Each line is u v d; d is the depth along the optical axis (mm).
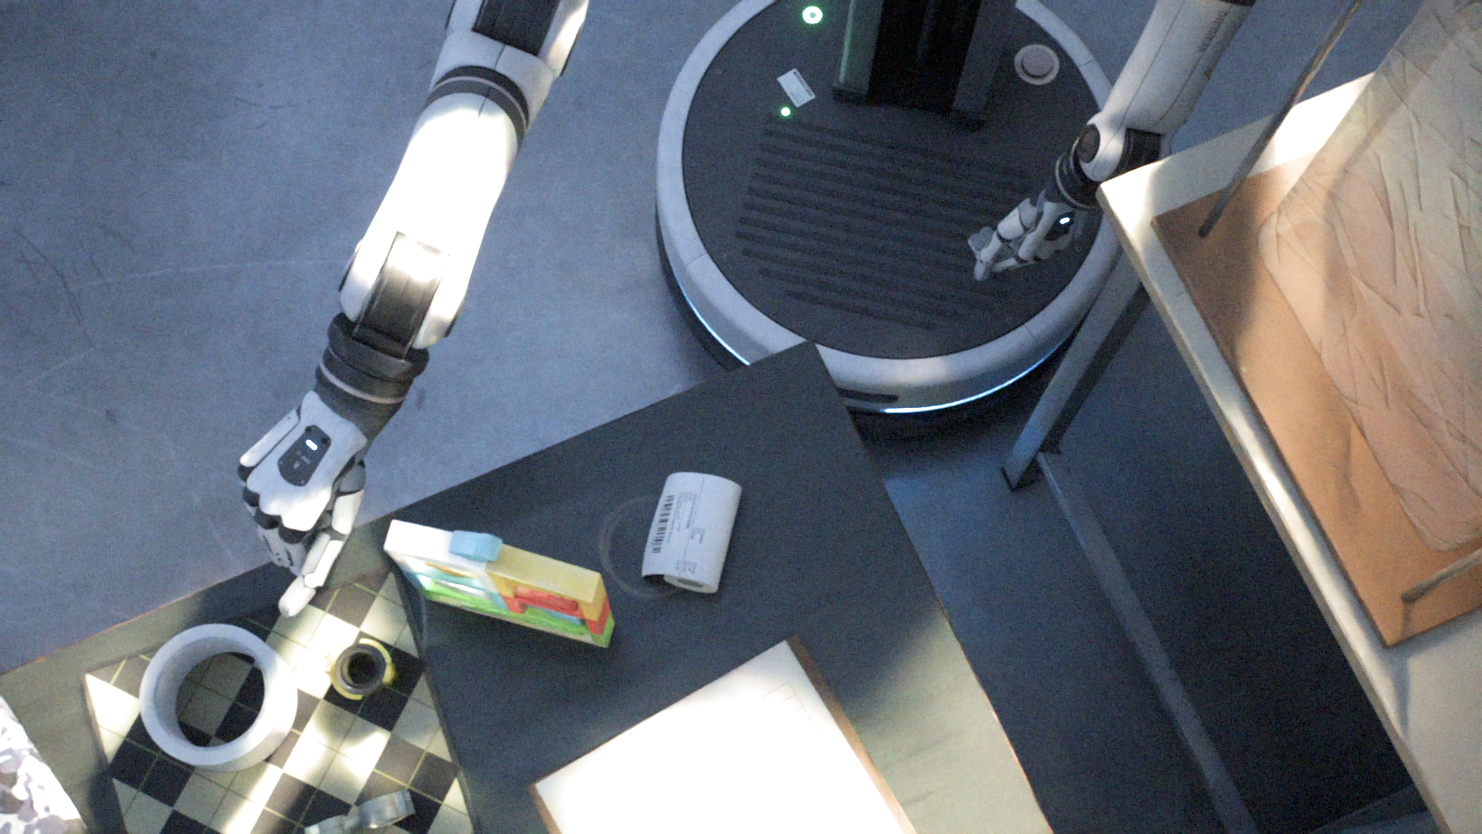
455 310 1236
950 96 2099
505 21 1417
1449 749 1367
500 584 1255
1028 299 2042
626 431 1455
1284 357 1441
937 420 2148
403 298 1216
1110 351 1777
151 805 1368
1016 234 1864
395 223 1260
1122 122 1706
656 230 2217
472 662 1402
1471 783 1359
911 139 2096
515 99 1381
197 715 1387
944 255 2056
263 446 1284
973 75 1994
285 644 1402
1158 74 1664
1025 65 2114
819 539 1431
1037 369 2165
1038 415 2018
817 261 2054
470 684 1398
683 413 1459
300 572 1276
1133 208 1489
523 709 1392
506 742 1385
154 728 1335
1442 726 1371
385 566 1423
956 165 2087
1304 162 1488
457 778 1374
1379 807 1972
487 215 1314
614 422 1457
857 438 1454
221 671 1396
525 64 1404
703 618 1413
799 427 1456
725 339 2103
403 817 1358
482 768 1380
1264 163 1500
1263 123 1511
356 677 1395
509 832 1367
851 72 2052
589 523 1434
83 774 1378
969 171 2085
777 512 1437
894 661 1404
